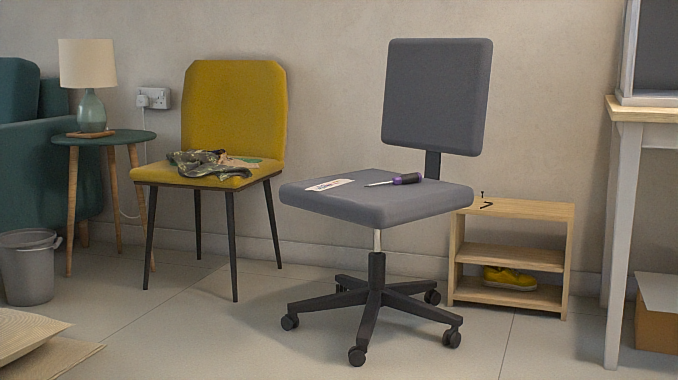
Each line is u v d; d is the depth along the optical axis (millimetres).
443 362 1974
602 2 2281
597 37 2308
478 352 2039
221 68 2742
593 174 2401
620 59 2220
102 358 1996
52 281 2444
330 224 2775
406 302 2129
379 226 1829
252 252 2909
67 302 2427
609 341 1911
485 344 2093
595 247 2449
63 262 2870
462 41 2112
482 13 2414
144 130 2855
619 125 2068
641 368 1939
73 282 2631
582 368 1939
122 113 2997
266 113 2673
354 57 2600
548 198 2469
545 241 2504
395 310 2359
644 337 2044
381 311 2350
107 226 3135
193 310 2356
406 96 2284
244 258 2927
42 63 3084
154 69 2899
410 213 1893
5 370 1905
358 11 2559
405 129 2294
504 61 2423
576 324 2243
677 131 1749
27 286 2362
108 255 2966
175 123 2919
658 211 2355
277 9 2663
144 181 2448
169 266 2821
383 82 2583
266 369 1930
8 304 2408
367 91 2611
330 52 2628
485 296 2359
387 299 2161
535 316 2308
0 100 2781
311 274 2725
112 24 2922
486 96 2086
